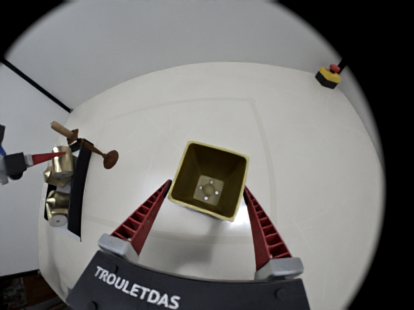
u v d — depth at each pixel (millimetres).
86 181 334
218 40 224
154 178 266
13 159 116
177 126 280
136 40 243
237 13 119
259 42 183
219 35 205
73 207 284
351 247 86
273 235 73
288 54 174
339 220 116
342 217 113
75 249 297
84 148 322
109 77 402
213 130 252
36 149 417
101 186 308
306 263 129
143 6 127
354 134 113
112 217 276
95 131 385
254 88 245
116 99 405
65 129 168
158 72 381
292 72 212
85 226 299
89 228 293
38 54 169
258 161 210
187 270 204
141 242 99
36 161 169
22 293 477
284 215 172
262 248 70
